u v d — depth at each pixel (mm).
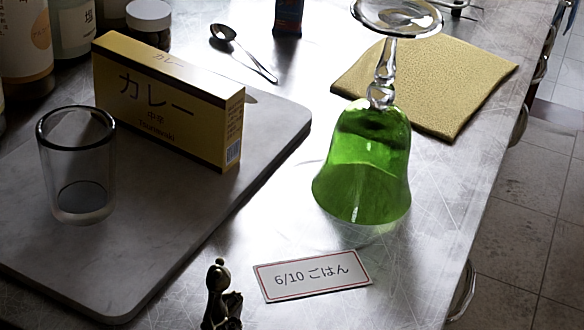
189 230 625
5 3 687
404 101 822
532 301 1729
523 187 2055
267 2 983
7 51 717
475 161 758
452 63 899
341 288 605
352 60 889
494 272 1790
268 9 968
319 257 630
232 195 664
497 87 874
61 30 794
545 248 1873
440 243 659
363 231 662
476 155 766
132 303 559
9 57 721
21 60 726
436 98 835
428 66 888
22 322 550
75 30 801
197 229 627
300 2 890
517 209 1980
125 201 645
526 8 1047
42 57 741
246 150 717
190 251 613
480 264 1806
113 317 549
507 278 1778
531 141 2231
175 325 561
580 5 3008
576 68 2603
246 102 799
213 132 661
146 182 666
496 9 1035
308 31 933
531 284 1771
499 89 871
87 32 816
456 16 1004
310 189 699
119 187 658
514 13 1031
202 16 936
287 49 894
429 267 635
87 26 812
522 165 2133
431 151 764
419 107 816
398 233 664
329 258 630
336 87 830
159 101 678
